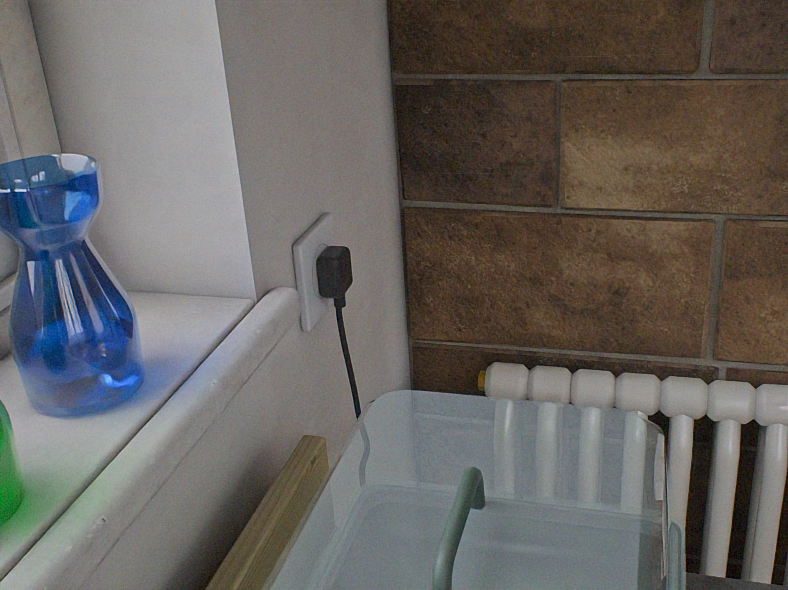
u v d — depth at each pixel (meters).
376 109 0.997
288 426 0.806
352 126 0.923
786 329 1.034
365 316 1.004
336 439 0.934
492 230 1.078
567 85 0.984
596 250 1.056
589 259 1.063
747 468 1.131
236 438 0.704
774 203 0.979
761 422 1.009
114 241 0.737
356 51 0.921
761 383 1.079
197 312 0.703
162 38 0.651
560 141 1.015
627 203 1.021
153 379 0.613
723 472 1.020
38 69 0.678
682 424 1.027
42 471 0.524
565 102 0.992
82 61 0.676
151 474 0.530
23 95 0.664
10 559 0.459
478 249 1.093
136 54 0.661
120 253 0.740
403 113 1.050
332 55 0.856
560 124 1.007
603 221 1.039
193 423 0.576
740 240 1.005
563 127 1.005
